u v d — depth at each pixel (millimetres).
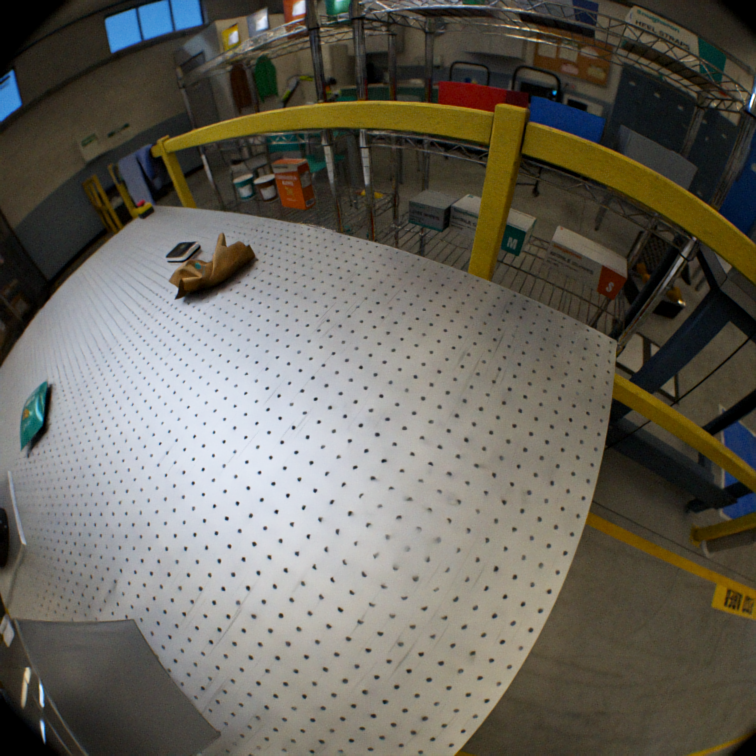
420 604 255
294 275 535
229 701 171
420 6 222
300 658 217
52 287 2234
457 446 350
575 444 343
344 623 243
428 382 399
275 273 543
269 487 325
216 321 479
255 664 207
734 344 1366
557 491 313
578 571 793
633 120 1625
